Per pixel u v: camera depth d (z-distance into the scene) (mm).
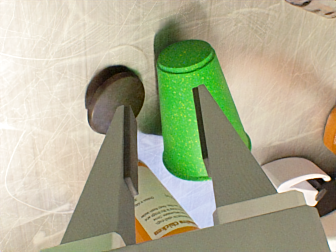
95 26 442
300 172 674
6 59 416
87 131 498
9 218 505
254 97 599
